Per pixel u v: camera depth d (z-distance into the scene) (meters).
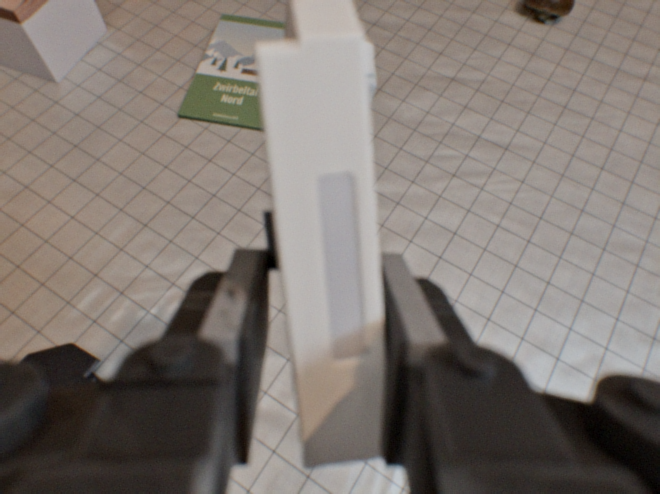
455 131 0.533
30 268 0.440
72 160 0.500
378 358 0.073
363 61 0.063
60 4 0.521
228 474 0.061
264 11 0.624
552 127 0.539
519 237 0.469
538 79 0.576
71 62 0.560
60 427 0.052
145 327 0.415
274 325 0.419
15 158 0.499
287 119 0.063
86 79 0.556
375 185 0.495
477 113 0.547
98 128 0.521
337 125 0.064
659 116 0.551
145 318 0.419
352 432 0.075
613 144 0.529
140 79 0.559
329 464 0.076
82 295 0.428
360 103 0.064
